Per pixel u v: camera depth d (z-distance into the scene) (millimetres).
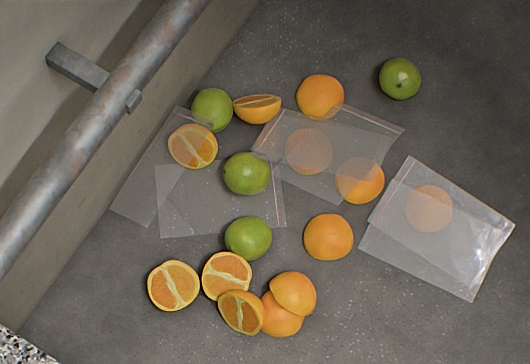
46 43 1437
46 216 1426
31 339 2019
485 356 2008
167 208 2060
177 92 2023
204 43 1992
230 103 2042
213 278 1997
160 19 1458
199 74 2072
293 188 2066
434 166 2072
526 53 2112
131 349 2014
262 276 2036
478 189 2064
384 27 2123
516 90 2099
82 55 1560
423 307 2024
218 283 2000
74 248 2031
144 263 2042
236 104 2057
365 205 2059
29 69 1440
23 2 1316
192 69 2020
